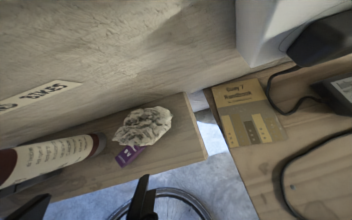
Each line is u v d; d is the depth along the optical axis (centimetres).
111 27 6.5
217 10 7.5
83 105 16.0
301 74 24.2
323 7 5.4
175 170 92.9
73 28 6.0
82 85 11.2
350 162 17.3
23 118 14.3
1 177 12.3
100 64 9.1
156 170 18.6
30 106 12.1
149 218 6.3
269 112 21.8
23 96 10.0
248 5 5.9
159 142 20.4
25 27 5.3
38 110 13.5
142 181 8.9
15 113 12.6
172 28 7.8
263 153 19.8
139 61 10.2
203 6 6.9
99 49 7.7
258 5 5.1
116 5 5.5
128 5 5.7
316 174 17.5
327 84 18.6
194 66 14.4
